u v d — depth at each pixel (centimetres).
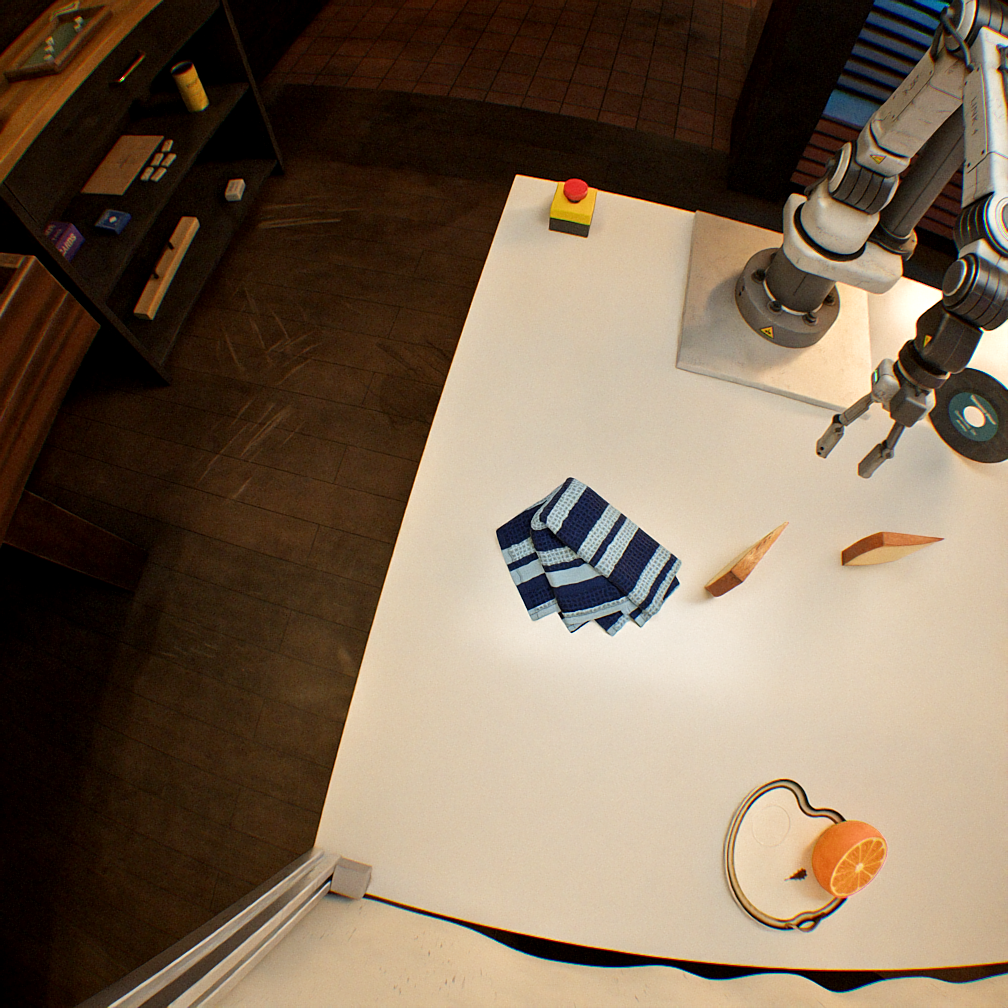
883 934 64.4
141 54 112.8
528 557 80.4
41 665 144.7
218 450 166.5
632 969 63.4
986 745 72.6
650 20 240.5
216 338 178.7
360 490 163.3
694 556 81.6
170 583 153.8
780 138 174.7
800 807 70.1
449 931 62.9
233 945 37.4
